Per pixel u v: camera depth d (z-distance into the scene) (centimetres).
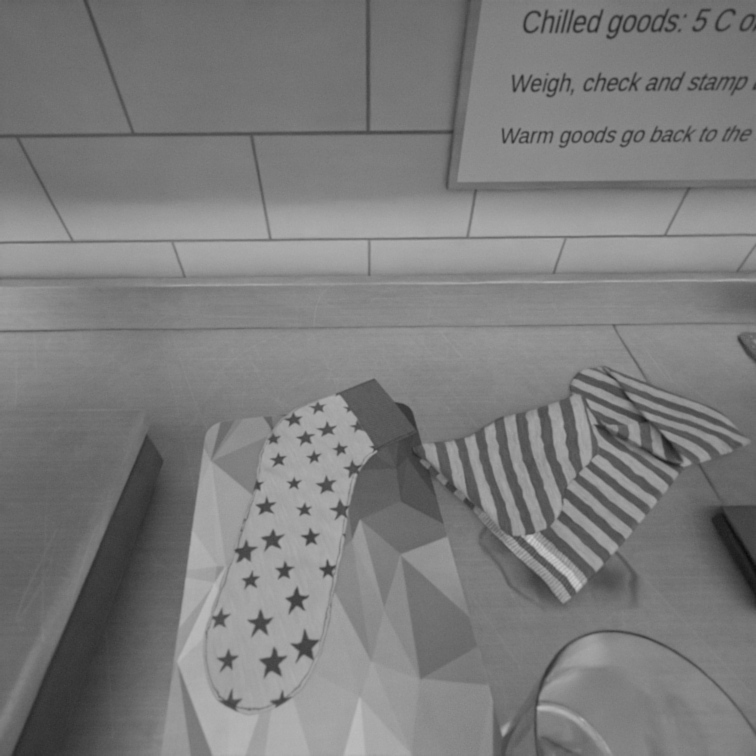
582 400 38.7
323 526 33.5
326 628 28.7
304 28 32.5
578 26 32.0
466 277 47.0
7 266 46.7
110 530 28.5
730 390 43.5
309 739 25.0
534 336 49.3
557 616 29.5
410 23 32.3
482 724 25.4
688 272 48.0
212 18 32.0
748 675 27.2
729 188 41.4
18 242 44.7
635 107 35.8
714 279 46.5
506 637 28.7
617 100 35.5
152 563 32.1
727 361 46.4
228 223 43.4
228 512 34.6
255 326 50.3
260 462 37.5
